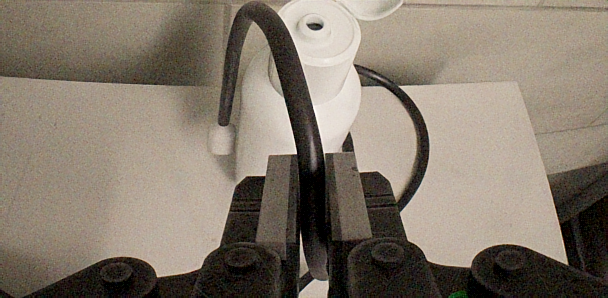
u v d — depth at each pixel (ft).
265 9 0.416
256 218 0.291
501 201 0.865
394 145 0.945
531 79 1.471
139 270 0.215
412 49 1.291
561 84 1.522
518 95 1.040
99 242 0.768
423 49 1.294
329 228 0.285
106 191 0.835
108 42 1.215
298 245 0.300
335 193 0.292
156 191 0.847
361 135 0.957
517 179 0.898
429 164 0.919
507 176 0.902
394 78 1.397
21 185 0.816
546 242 0.800
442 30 1.234
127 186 0.847
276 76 0.558
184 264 0.760
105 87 0.982
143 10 1.127
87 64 1.287
